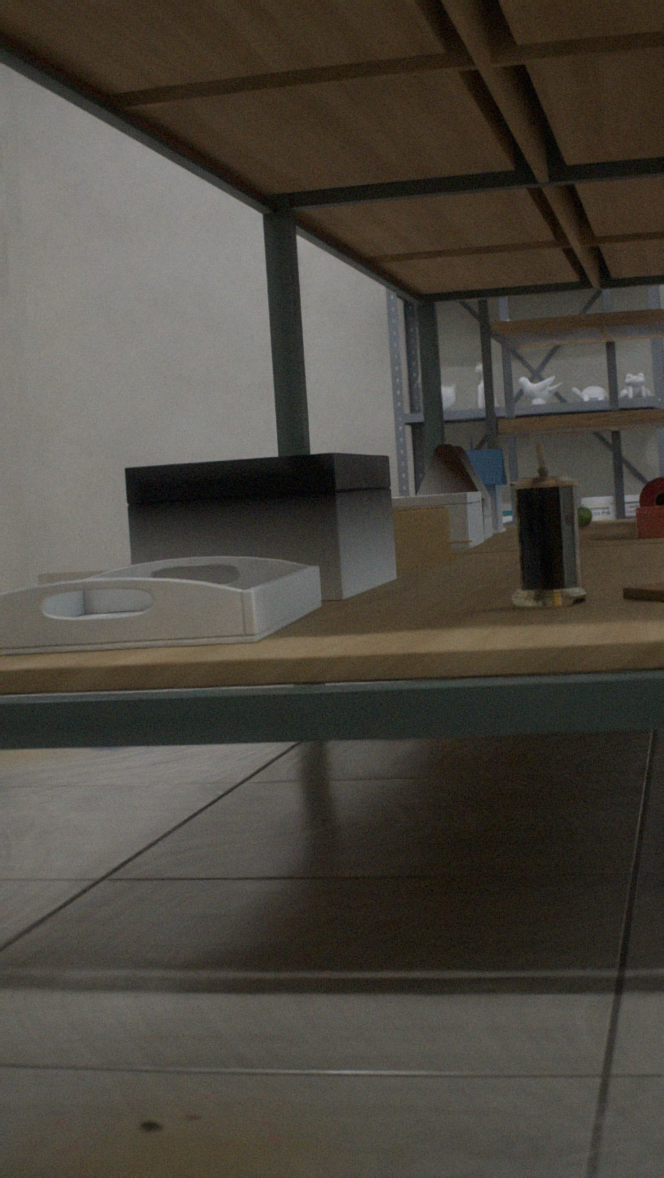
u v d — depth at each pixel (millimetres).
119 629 1120
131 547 1522
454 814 1565
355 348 5838
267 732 971
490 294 3603
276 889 1310
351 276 5822
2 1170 766
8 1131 816
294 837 1507
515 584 1551
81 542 6112
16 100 6045
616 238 2885
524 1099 820
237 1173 750
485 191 2278
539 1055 883
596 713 929
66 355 6072
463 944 1115
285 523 1491
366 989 1027
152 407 6015
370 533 1636
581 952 1075
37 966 1123
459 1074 866
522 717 938
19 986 1076
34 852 1508
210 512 1504
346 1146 775
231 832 1548
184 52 1511
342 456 1516
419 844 1443
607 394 5660
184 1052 927
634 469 5650
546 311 5684
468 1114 805
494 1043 909
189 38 1465
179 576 1514
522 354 5713
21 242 6060
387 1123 801
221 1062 906
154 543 1517
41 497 6133
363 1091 848
